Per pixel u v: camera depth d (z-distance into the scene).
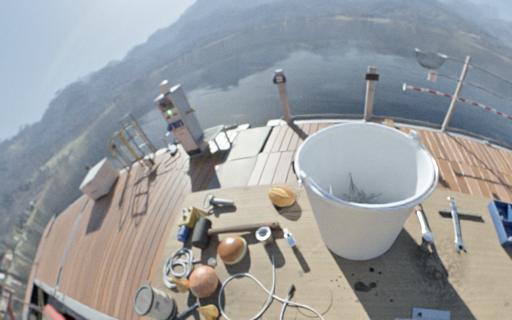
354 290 0.578
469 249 0.630
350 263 0.607
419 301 0.566
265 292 0.573
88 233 1.692
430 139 2.094
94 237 1.646
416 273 0.597
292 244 0.580
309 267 0.602
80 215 1.922
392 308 0.559
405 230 0.651
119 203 1.847
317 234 0.643
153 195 1.819
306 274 0.594
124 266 1.464
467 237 0.647
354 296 0.571
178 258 0.613
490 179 1.880
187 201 0.713
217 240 0.638
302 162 0.417
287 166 1.859
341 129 0.448
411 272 0.598
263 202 0.694
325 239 0.571
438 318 0.538
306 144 0.410
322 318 0.544
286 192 0.647
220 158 1.971
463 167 1.920
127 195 1.889
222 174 1.849
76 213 2.002
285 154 1.935
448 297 0.570
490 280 0.590
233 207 0.689
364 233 0.439
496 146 2.188
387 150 0.497
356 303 0.564
